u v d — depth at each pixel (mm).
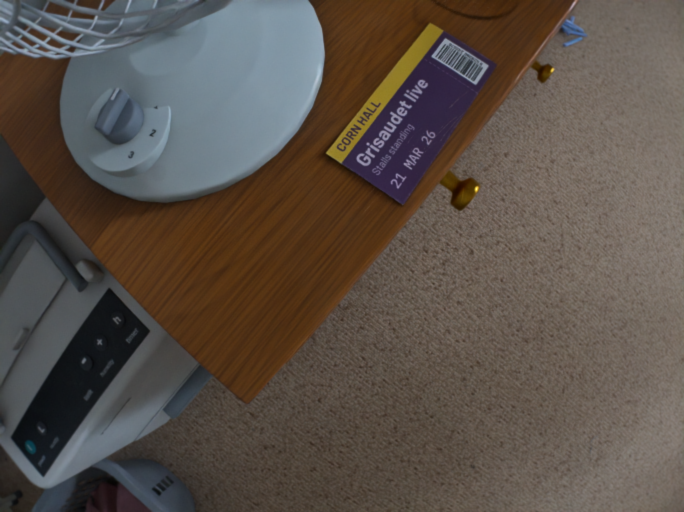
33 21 178
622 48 1004
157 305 292
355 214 301
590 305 899
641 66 996
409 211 301
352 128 309
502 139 957
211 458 858
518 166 948
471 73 315
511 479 843
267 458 859
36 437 387
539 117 966
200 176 289
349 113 311
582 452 846
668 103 979
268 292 293
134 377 408
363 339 896
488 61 316
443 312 902
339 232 299
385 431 866
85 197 304
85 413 393
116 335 406
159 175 287
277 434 867
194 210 302
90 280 393
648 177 944
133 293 294
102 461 629
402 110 311
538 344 889
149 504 618
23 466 382
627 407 859
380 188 301
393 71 316
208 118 282
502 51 320
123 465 711
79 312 410
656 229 924
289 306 292
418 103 312
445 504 838
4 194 508
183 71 276
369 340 895
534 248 920
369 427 868
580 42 1003
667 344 879
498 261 916
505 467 848
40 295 408
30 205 579
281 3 303
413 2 327
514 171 946
